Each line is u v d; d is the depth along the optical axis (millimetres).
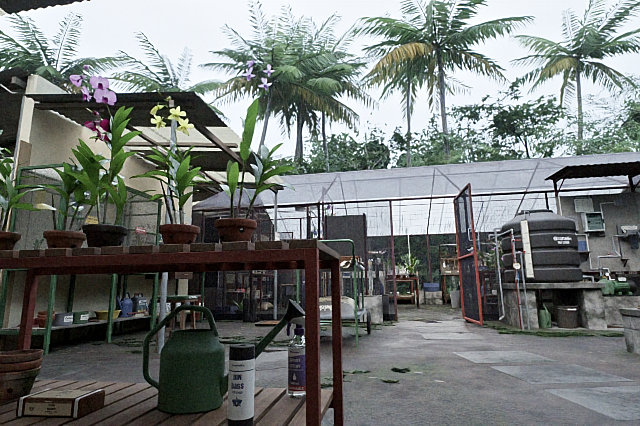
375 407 1671
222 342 1121
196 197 8834
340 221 6292
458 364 2549
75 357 3020
